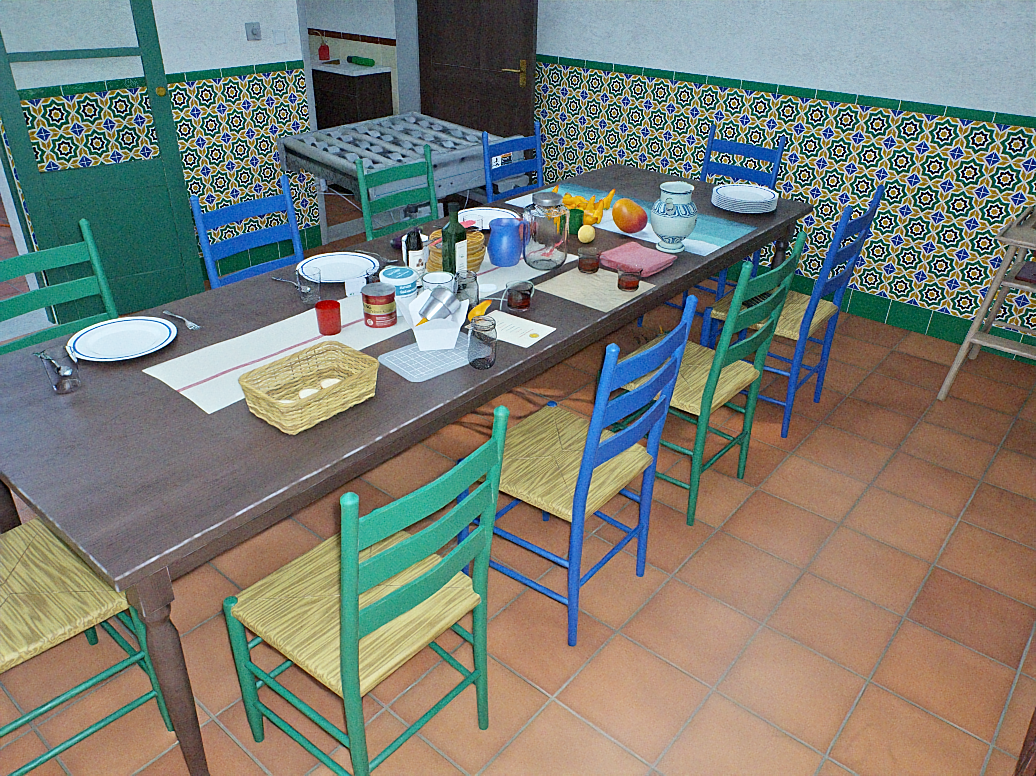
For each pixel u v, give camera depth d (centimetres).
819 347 385.4
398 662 157.6
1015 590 241.8
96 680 172.3
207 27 397.1
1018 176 349.9
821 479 290.0
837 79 383.9
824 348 326.6
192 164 414.0
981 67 344.7
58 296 237.4
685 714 200.4
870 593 239.4
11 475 156.8
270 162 448.9
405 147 407.5
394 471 288.6
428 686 206.2
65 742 173.1
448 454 298.8
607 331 244.9
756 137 419.0
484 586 172.5
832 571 247.4
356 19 559.2
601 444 189.5
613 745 192.2
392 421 177.3
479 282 249.8
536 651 217.1
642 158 467.6
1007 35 334.7
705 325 313.1
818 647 220.5
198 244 431.8
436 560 182.0
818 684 209.4
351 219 542.8
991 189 358.3
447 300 206.7
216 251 271.3
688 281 277.4
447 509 270.1
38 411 177.8
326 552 183.6
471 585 175.2
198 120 408.5
